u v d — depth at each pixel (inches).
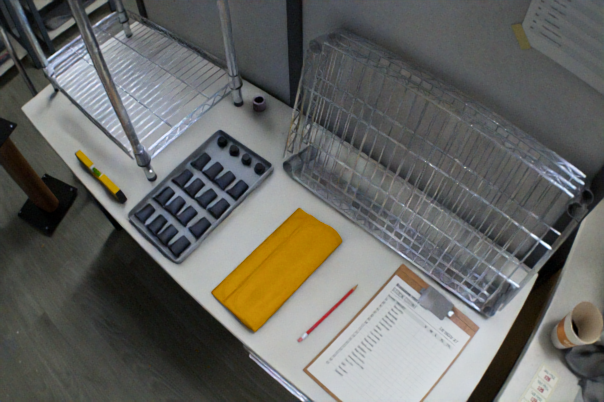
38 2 94.54
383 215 38.93
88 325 67.48
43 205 75.14
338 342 33.37
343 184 41.15
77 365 63.65
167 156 43.28
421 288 35.52
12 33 106.33
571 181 27.13
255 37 42.33
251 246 38.01
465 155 33.83
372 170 41.93
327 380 31.79
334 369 32.23
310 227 38.18
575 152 25.32
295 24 36.37
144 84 49.04
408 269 36.46
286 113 45.87
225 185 40.89
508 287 33.71
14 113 94.97
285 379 33.91
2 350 63.97
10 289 70.42
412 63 31.09
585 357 29.02
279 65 43.10
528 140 27.94
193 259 37.42
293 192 40.78
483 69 26.79
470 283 35.68
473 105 29.67
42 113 47.56
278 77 44.76
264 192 40.84
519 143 28.76
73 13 24.24
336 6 32.07
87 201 80.52
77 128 45.86
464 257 36.98
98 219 78.37
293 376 32.13
